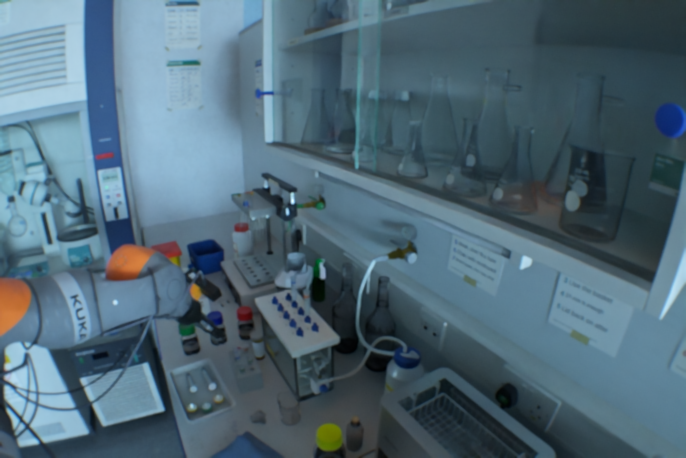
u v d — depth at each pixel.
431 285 0.968
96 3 0.961
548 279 0.656
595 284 0.285
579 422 0.564
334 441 0.652
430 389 0.695
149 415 1.833
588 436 0.547
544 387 0.631
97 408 1.576
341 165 0.638
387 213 1.082
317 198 1.468
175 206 2.209
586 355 0.597
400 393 0.668
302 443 0.797
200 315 0.857
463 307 0.876
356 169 0.601
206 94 2.068
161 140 2.024
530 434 0.555
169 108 1.981
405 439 0.592
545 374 0.650
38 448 1.437
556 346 0.656
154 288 0.647
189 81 1.985
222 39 1.989
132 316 0.622
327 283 1.534
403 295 0.994
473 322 0.829
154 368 1.972
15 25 0.824
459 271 0.867
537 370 0.663
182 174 2.165
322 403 0.921
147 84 1.863
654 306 0.237
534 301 0.692
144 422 1.780
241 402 0.908
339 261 1.283
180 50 1.888
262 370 1.032
